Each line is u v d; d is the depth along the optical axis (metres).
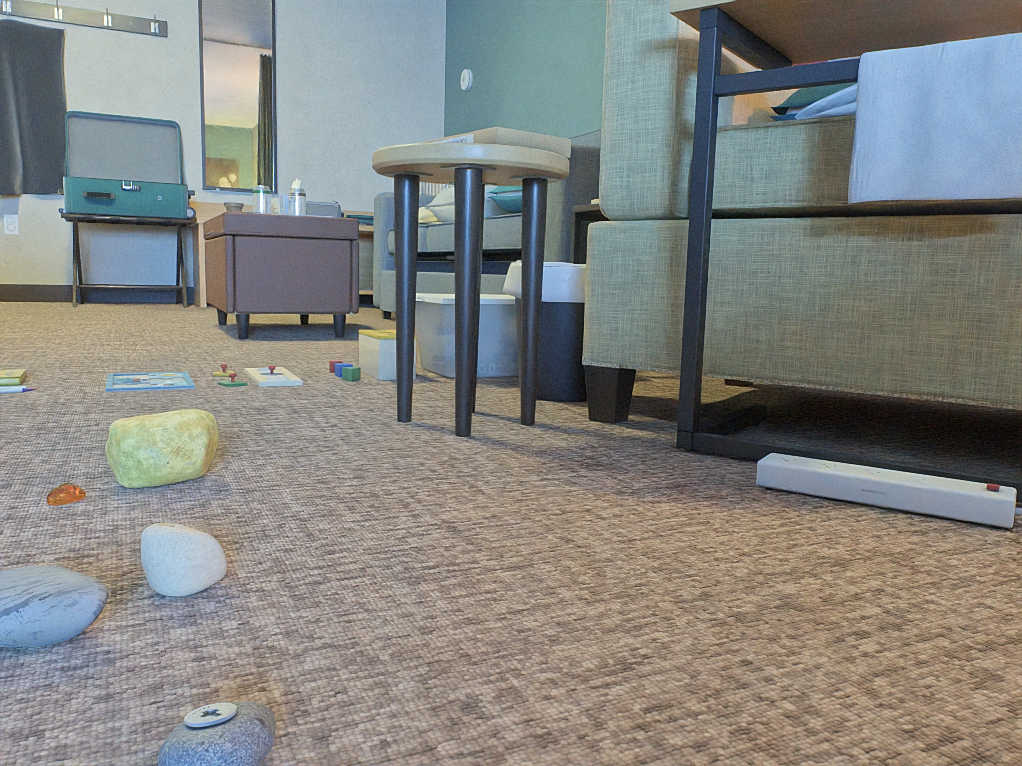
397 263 1.305
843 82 1.010
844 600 0.647
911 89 0.954
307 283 2.792
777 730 0.458
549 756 0.428
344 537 0.765
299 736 0.440
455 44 5.443
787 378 1.182
